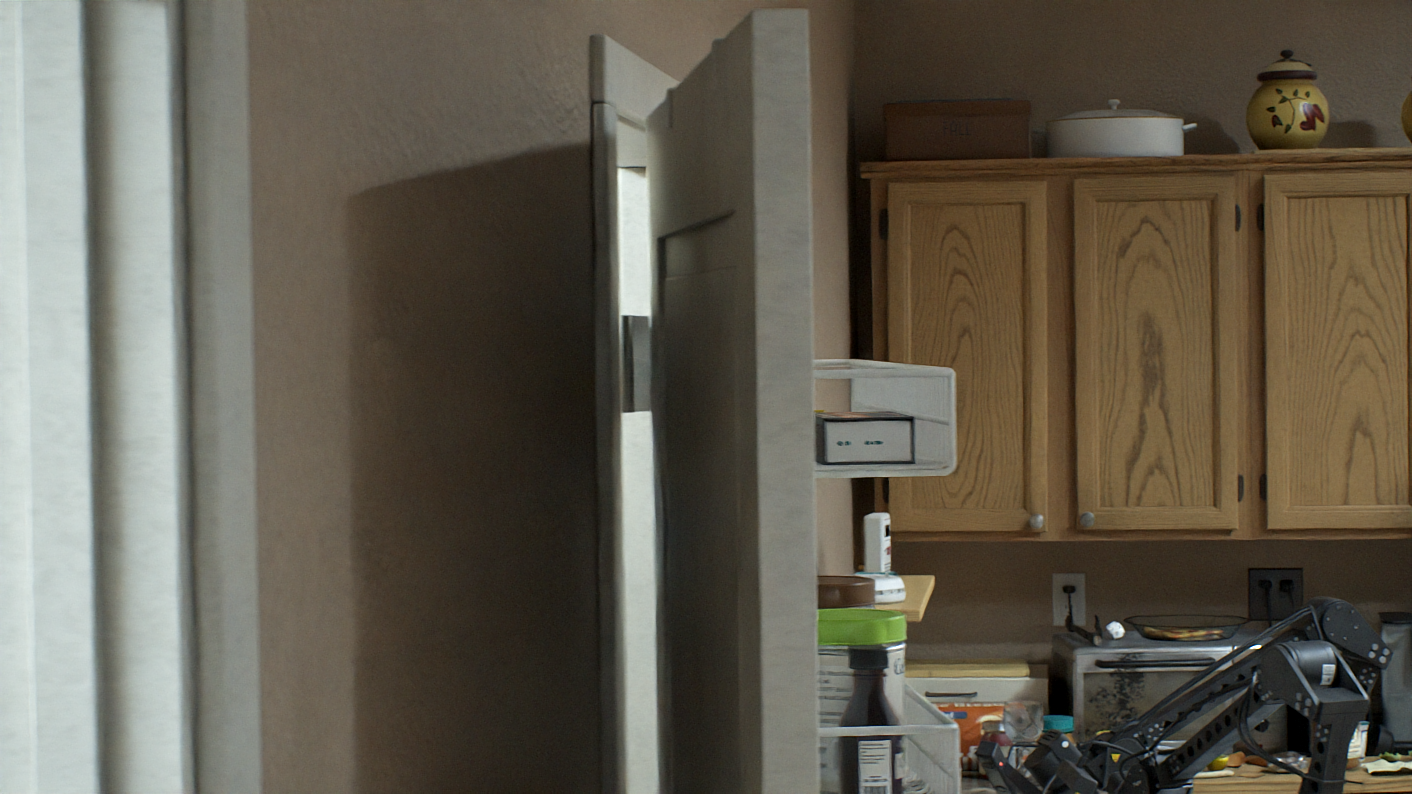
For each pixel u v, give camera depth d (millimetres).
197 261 1328
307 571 1542
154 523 1315
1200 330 5774
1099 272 5796
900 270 5836
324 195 1588
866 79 6160
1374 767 5501
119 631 1318
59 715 1311
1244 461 5782
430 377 1858
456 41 1953
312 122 1564
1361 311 5733
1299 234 5744
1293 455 5758
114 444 1316
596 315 2538
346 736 1624
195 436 1331
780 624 1707
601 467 2541
